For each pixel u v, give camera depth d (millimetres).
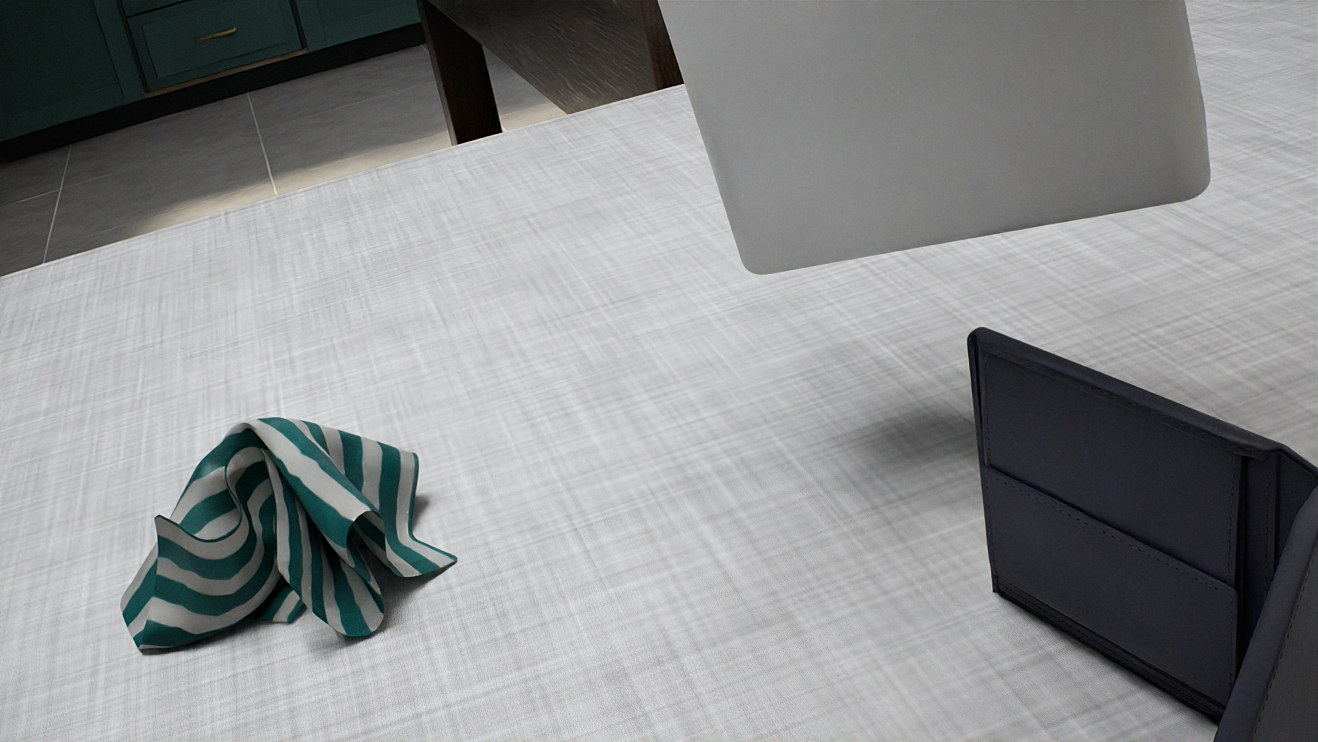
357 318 757
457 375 670
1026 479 404
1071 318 606
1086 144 419
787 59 434
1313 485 315
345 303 780
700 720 423
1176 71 403
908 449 537
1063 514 393
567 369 654
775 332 648
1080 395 374
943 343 608
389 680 469
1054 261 660
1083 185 426
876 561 478
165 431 676
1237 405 520
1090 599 396
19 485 653
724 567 492
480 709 447
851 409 572
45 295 897
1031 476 401
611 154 926
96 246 3534
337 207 938
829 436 557
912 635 440
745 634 456
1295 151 725
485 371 668
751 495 529
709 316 676
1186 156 413
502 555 524
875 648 438
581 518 537
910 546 482
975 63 418
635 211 822
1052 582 408
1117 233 675
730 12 431
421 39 4894
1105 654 412
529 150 968
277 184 3697
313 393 682
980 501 498
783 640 450
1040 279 646
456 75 2674
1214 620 354
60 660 514
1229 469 336
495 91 4116
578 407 618
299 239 894
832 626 451
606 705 438
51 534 604
